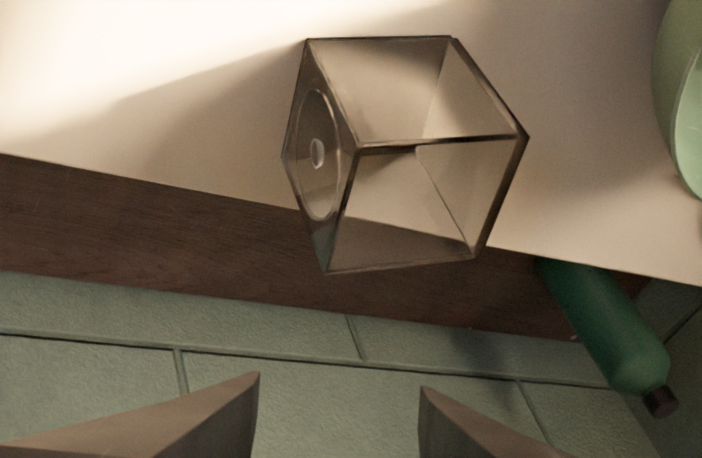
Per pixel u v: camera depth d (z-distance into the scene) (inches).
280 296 38.11
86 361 32.10
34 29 13.83
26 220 31.45
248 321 37.95
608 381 36.91
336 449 34.44
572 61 17.78
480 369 43.11
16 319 32.12
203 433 5.32
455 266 40.50
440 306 42.03
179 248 34.55
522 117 18.33
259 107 16.10
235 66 15.39
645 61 18.41
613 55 18.02
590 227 21.36
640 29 17.80
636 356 36.12
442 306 42.08
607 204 21.00
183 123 15.81
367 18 15.62
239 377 6.84
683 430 43.72
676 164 16.00
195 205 33.43
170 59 14.91
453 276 40.91
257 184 17.24
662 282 47.02
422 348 42.25
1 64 14.03
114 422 5.09
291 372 36.69
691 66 14.50
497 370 43.71
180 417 5.34
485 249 40.40
